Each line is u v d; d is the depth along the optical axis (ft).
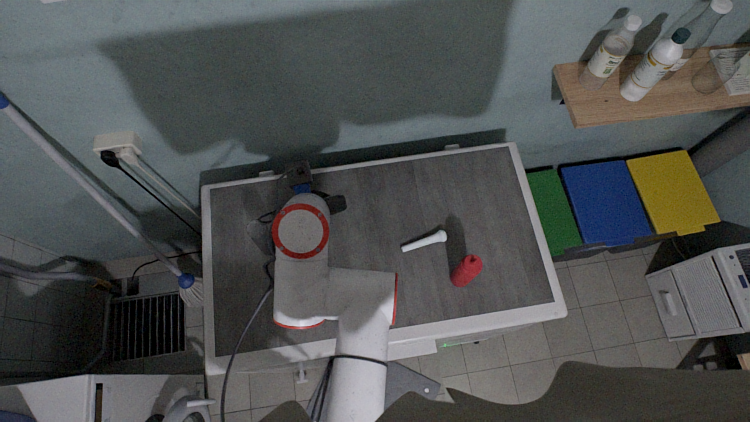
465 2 3.015
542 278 3.898
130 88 3.283
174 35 2.880
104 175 4.406
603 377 1.221
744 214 5.765
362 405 1.789
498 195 4.182
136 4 2.605
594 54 3.505
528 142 5.244
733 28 3.728
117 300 6.659
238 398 6.136
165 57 3.050
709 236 6.420
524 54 3.654
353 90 3.759
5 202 4.582
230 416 6.054
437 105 4.184
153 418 4.871
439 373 6.247
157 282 6.724
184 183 4.846
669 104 3.696
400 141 4.733
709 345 6.354
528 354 6.331
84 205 4.948
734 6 3.454
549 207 5.628
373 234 4.049
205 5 2.699
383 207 4.143
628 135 5.497
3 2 2.430
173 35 2.878
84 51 2.873
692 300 5.767
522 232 4.050
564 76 3.798
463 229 4.063
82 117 3.503
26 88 3.093
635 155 6.170
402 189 4.207
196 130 3.939
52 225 5.303
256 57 3.200
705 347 6.345
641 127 5.334
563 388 1.409
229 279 3.905
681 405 0.837
